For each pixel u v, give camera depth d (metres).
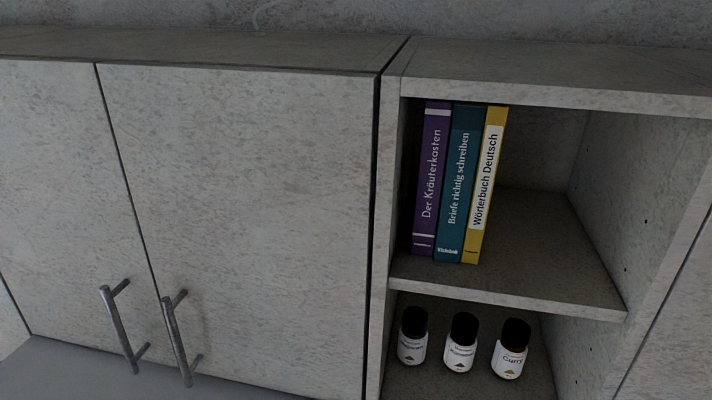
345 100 0.372
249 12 0.679
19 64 0.435
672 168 0.376
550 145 0.640
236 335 0.566
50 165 0.495
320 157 0.406
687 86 0.336
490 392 0.597
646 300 0.399
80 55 0.442
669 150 0.384
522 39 0.607
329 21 0.657
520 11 0.590
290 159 0.414
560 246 0.530
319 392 0.585
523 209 0.618
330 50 0.483
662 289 0.389
